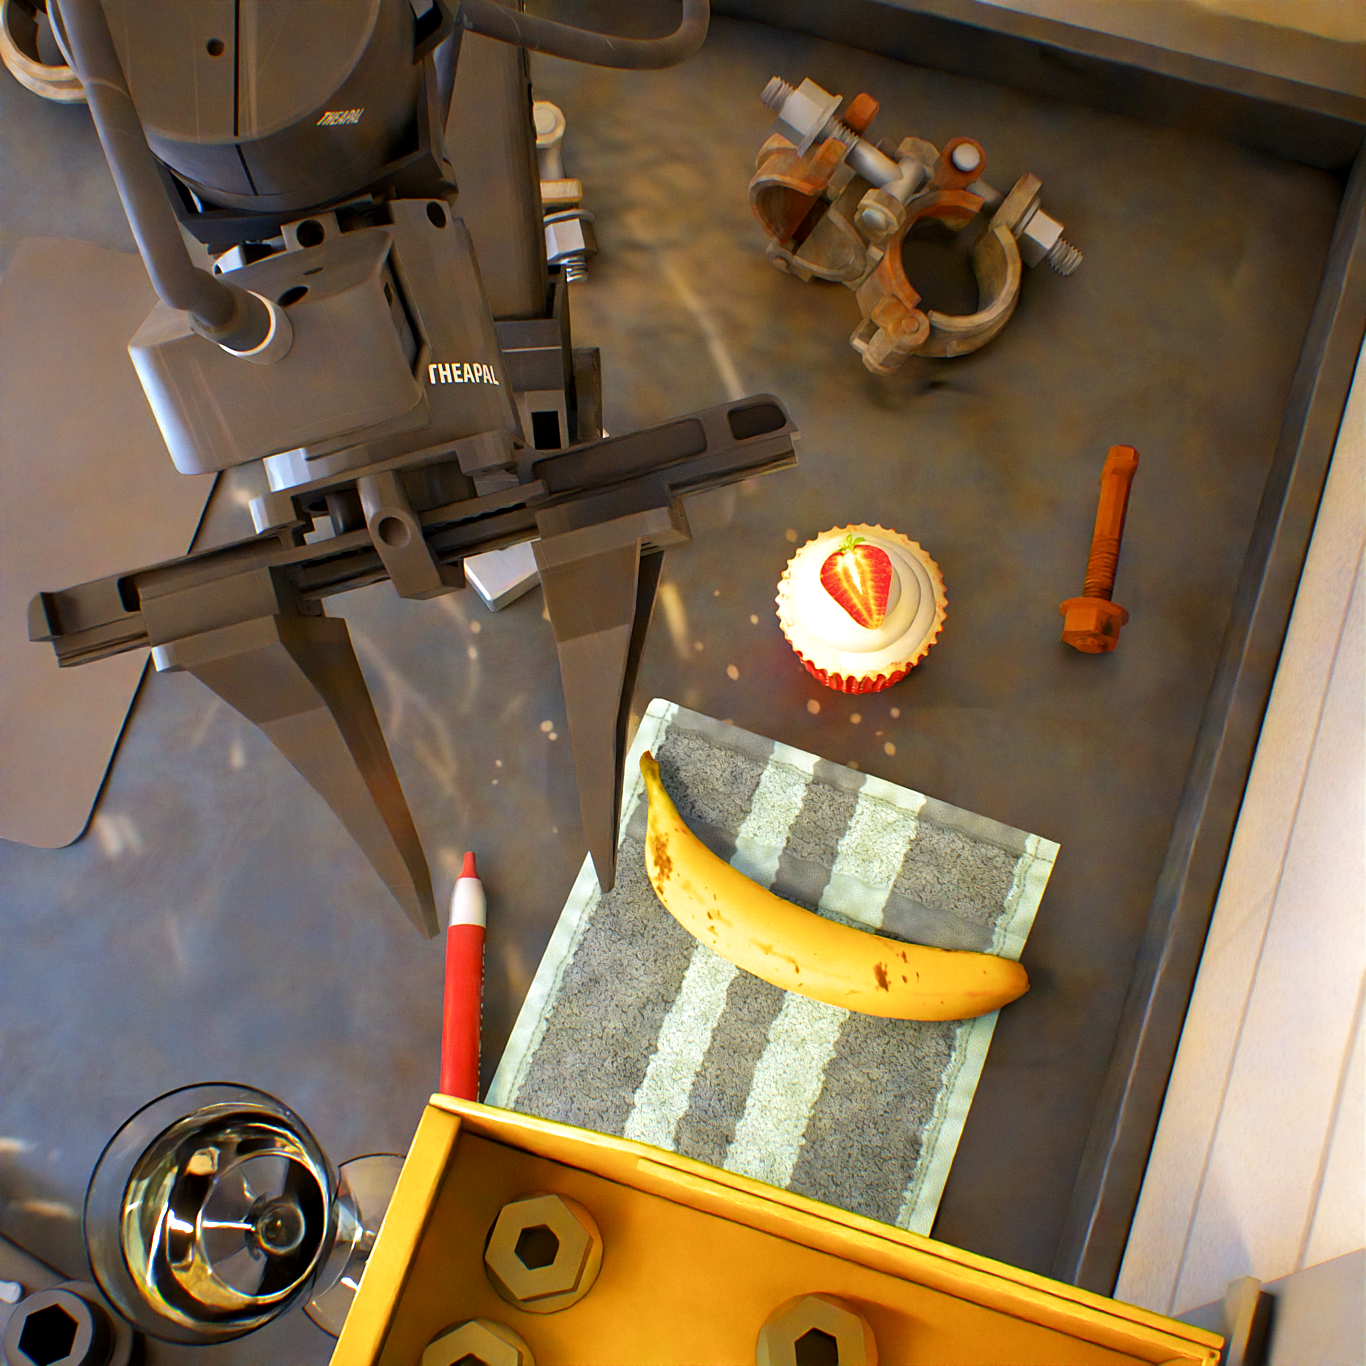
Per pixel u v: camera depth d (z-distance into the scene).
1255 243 0.974
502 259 0.772
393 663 0.919
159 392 0.383
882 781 0.889
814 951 0.838
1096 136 0.997
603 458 0.475
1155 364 0.955
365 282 0.379
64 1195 0.848
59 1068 0.865
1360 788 0.557
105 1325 0.783
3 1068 0.866
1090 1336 0.504
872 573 0.848
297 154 0.412
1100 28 1.046
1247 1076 0.597
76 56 0.346
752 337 0.967
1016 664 0.910
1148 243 0.976
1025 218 0.938
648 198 0.993
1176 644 0.910
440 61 0.597
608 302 0.975
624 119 1.008
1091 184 0.988
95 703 0.915
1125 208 0.983
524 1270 0.513
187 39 0.394
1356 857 0.534
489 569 0.915
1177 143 0.994
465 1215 0.531
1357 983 0.486
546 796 0.897
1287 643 0.803
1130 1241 0.734
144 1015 0.871
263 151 0.403
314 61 0.394
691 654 0.916
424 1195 0.500
